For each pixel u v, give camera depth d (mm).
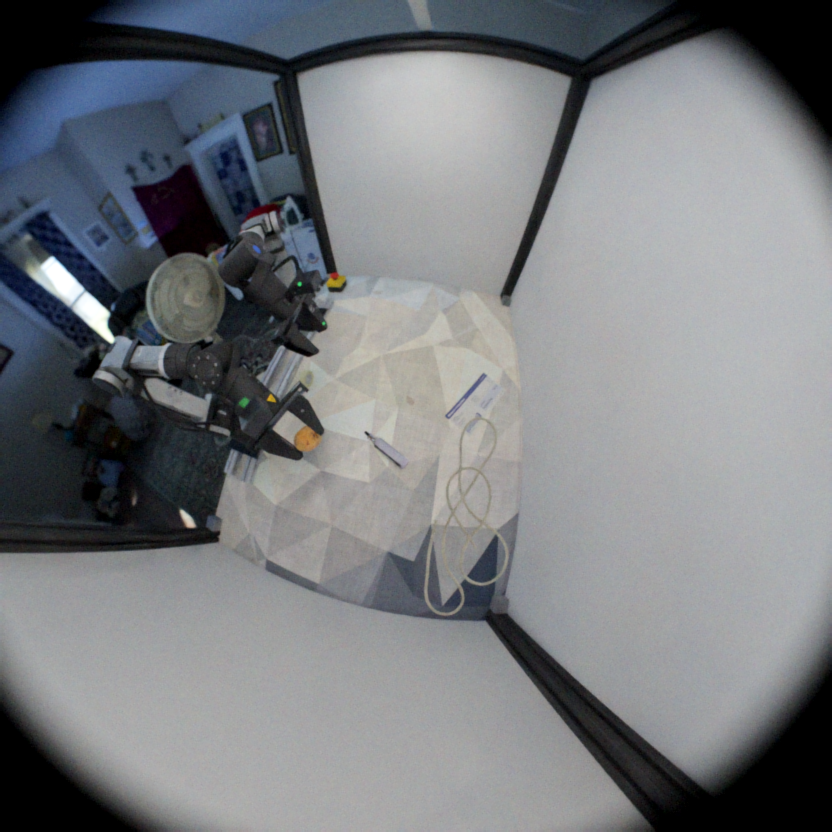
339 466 542
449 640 276
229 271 224
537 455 471
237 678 83
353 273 905
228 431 420
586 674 86
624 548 155
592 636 122
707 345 86
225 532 438
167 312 545
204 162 930
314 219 618
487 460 540
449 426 590
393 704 111
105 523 777
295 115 236
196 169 947
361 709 97
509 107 193
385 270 868
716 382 77
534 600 279
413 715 94
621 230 184
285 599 313
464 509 494
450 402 622
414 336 732
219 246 1825
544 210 435
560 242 393
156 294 472
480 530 468
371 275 904
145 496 1091
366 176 479
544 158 297
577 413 345
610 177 156
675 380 134
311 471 534
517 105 180
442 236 669
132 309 1088
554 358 455
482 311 801
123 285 1032
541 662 149
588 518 246
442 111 249
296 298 331
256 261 234
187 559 262
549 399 461
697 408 101
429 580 416
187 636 99
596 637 116
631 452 196
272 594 311
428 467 542
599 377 289
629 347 216
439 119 274
